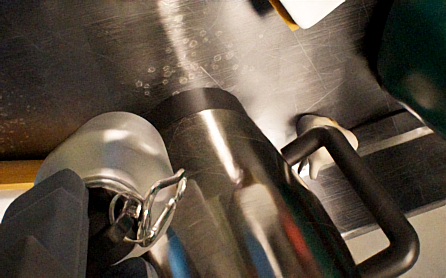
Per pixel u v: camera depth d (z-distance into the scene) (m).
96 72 0.344
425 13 0.347
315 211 0.302
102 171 0.186
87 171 0.187
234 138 0.339
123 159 0.193
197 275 0.266
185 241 0.283
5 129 0.357
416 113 0.408
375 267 0.274
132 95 0.373
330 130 0.333
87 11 0.305
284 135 0.489
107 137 0.198
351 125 0.519
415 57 0.368
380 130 0.549
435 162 0.549
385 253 0.275
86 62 0.335
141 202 0.165
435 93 0.363
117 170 0.189
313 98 0.458
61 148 0.197
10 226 0.127
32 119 0.358
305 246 0.268
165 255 0.291
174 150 0.341
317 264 0.260
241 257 0.261
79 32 0.314
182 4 0.325
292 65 0.411
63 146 0.198
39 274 0.072
